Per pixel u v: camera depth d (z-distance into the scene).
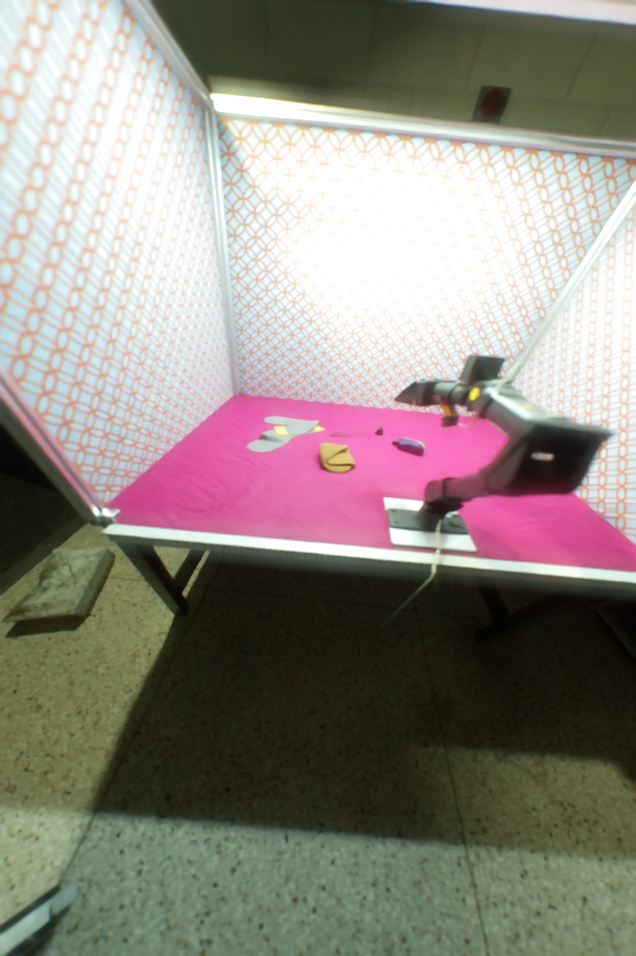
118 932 0.574
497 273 1.014
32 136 0.396
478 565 0.603
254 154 0.843
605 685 1.046
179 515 0.652
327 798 0.751
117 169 0.541
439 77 1.135
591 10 0.461
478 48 1.084
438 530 0.627
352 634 1.127
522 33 1.053
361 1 1.035
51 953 0.550
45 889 0.607
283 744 0.834
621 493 0.754
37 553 1.319
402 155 0.826
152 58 0.579
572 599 0.779
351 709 0.920
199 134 0.780
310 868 0.657
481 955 0.586
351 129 0.797
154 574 0.832
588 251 0.952
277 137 0.816
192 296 0.884
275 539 0.617
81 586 1.091
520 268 0.999
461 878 0.663
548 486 0.350
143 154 0.597
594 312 0.925
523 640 1.166
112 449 0.651
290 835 0.695
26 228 0.408
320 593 1.271
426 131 0.774
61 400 0.506
